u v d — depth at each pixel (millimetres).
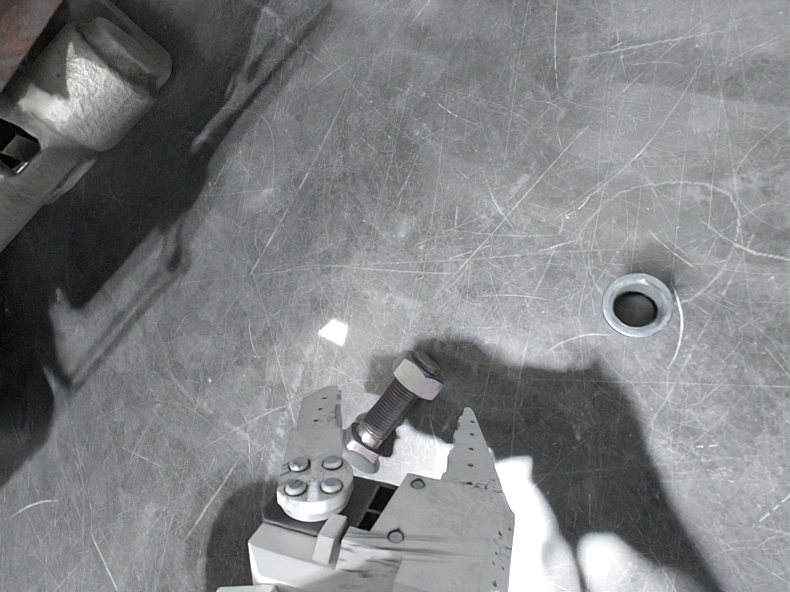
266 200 282
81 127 248
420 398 229
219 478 278
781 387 171
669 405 185
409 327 235
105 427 325
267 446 265
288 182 276
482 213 225
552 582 197
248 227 286
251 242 284
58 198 374
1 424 379
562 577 196
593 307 200
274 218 278
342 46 269
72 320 352
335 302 255
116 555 309
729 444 176
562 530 197
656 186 194
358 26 265
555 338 206
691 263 186
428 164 239
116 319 331
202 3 323
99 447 326
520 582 202
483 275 222
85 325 345
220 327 288
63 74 235
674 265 189
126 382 320
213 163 304
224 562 271
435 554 116
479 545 118
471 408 218
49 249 373
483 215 224
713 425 178
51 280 368
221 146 302
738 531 172
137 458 309
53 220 374
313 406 196
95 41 237
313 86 275
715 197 185
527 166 218
